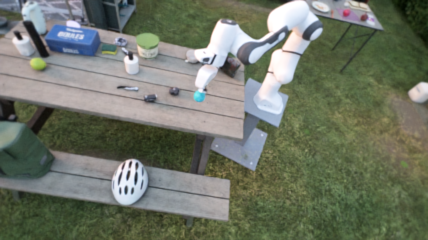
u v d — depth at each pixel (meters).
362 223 1.883
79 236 1.485
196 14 3.326
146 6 3.202
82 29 1.437
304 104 2.596
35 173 1.191
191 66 1.549
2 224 1.451
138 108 1.267
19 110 1.933
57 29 1.396
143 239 1.539
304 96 2.670
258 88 1.720
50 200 1.570
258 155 2.074
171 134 2.057
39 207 1.541
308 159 2.150
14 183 1.206
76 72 1.341
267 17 3.627
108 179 1.307
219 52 0.901
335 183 2.061
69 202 1.586
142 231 1.564
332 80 2.959
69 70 1.340
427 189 2.178
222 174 1.916
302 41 1.176
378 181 2.158
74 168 1.306
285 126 2.348
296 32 1.094
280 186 1.946
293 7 0.954
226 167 1.959
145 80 1.399
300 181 2.009
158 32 2.911
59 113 1.983
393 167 2.290
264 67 2.855
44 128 1.875
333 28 3.831
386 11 4.673
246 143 2.128
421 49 3.851
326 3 2.674
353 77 3.053
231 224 1.692
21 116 1.900
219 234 1.640
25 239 1.427
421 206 2.079
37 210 1.522
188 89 1.418
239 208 1.775
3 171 1.122
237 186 1.874
